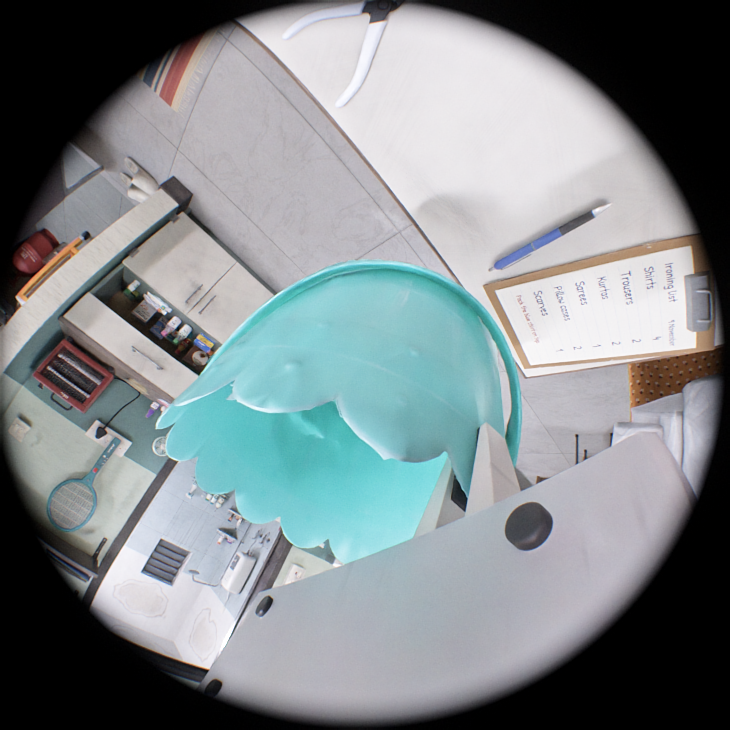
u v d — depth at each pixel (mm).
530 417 1827
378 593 51
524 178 281
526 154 264
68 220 2196
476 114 256
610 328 359
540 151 257
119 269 1322
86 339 1187
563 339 403
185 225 1531
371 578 56
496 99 239
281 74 907
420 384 118
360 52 247
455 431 113
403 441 98
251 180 1297
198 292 1527
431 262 1278
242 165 1251
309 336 128
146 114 1189
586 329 376
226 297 1617
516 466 2396
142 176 1460
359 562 64
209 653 2752
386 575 53
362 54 241
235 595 3131
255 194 1351
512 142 262
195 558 3660
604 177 248
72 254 2165
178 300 1459
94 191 1769
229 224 1566
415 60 238
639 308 322
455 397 124
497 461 101
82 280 1142
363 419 98
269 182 1273
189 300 1493
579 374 1409
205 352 1675
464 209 331
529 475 2430
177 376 1405
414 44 228
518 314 404
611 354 387
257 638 71
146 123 1229
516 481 100
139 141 1327
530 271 355
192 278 1518
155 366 1351
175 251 1482
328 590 64
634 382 681
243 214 1474
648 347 353
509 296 389
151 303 1485
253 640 71
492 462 97
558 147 248
